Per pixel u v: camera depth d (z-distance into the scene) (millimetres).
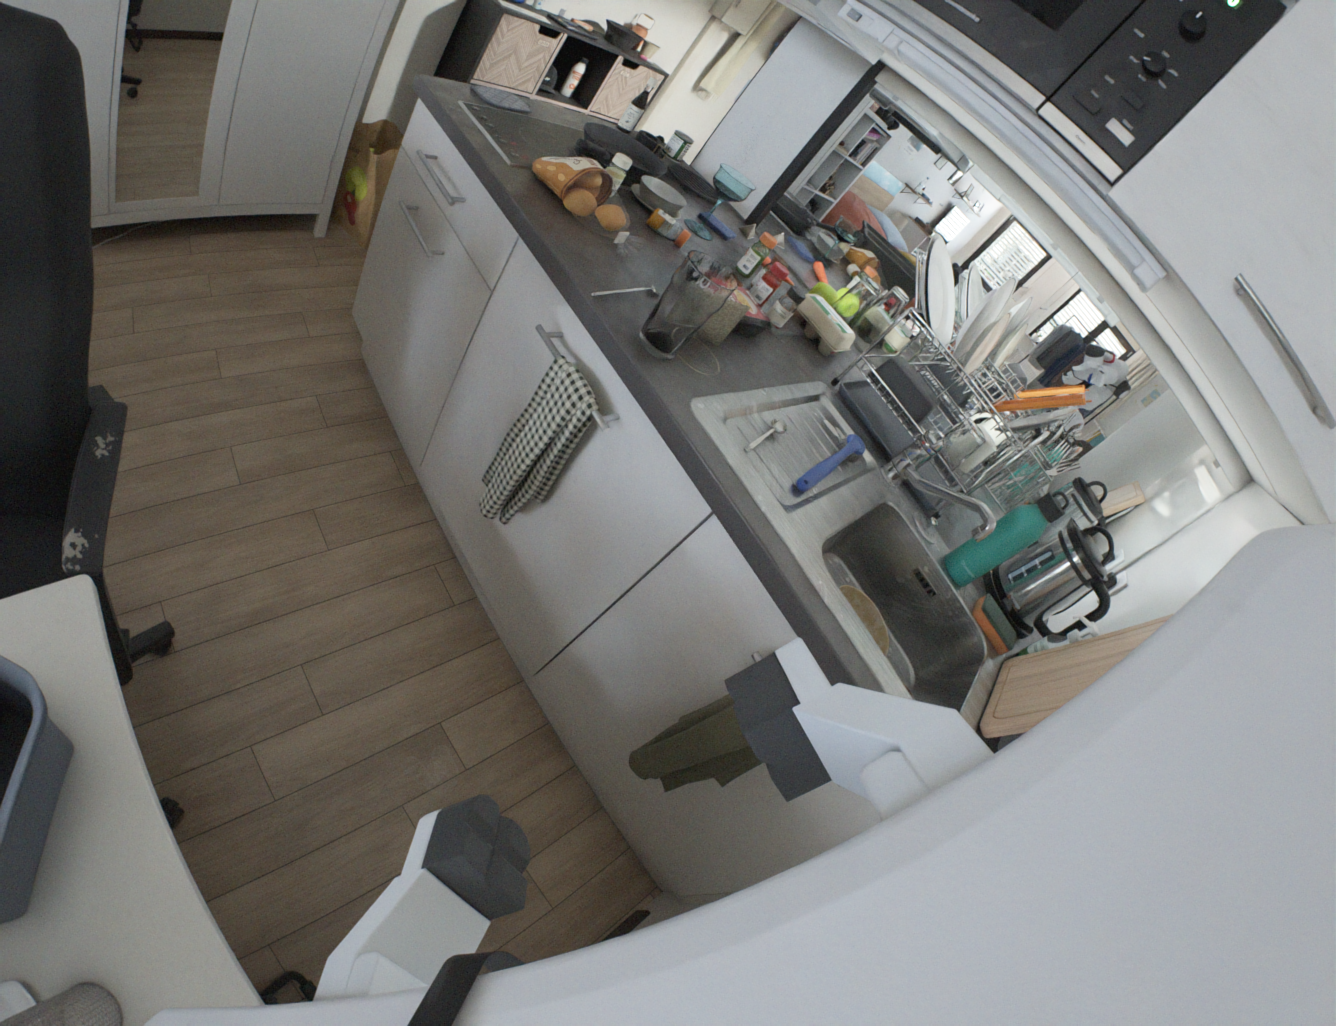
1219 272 464
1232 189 419
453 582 1419
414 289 1209
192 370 1248
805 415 1017
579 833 1221
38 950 190
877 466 1058
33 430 413
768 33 2552
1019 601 1001
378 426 1538
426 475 1354
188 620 966
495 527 1179
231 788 851
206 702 908
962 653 961
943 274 1104
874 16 684
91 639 355
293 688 1042
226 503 1151
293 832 880
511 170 944
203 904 310
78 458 441
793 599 706
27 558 478
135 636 802
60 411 431
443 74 1875
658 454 826
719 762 832
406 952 70
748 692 84
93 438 461
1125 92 466
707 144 1556
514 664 1386
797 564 738
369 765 1051
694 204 1384
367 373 1614
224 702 933
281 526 1214
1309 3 253
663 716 962
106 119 884
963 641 968
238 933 698
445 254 1091
